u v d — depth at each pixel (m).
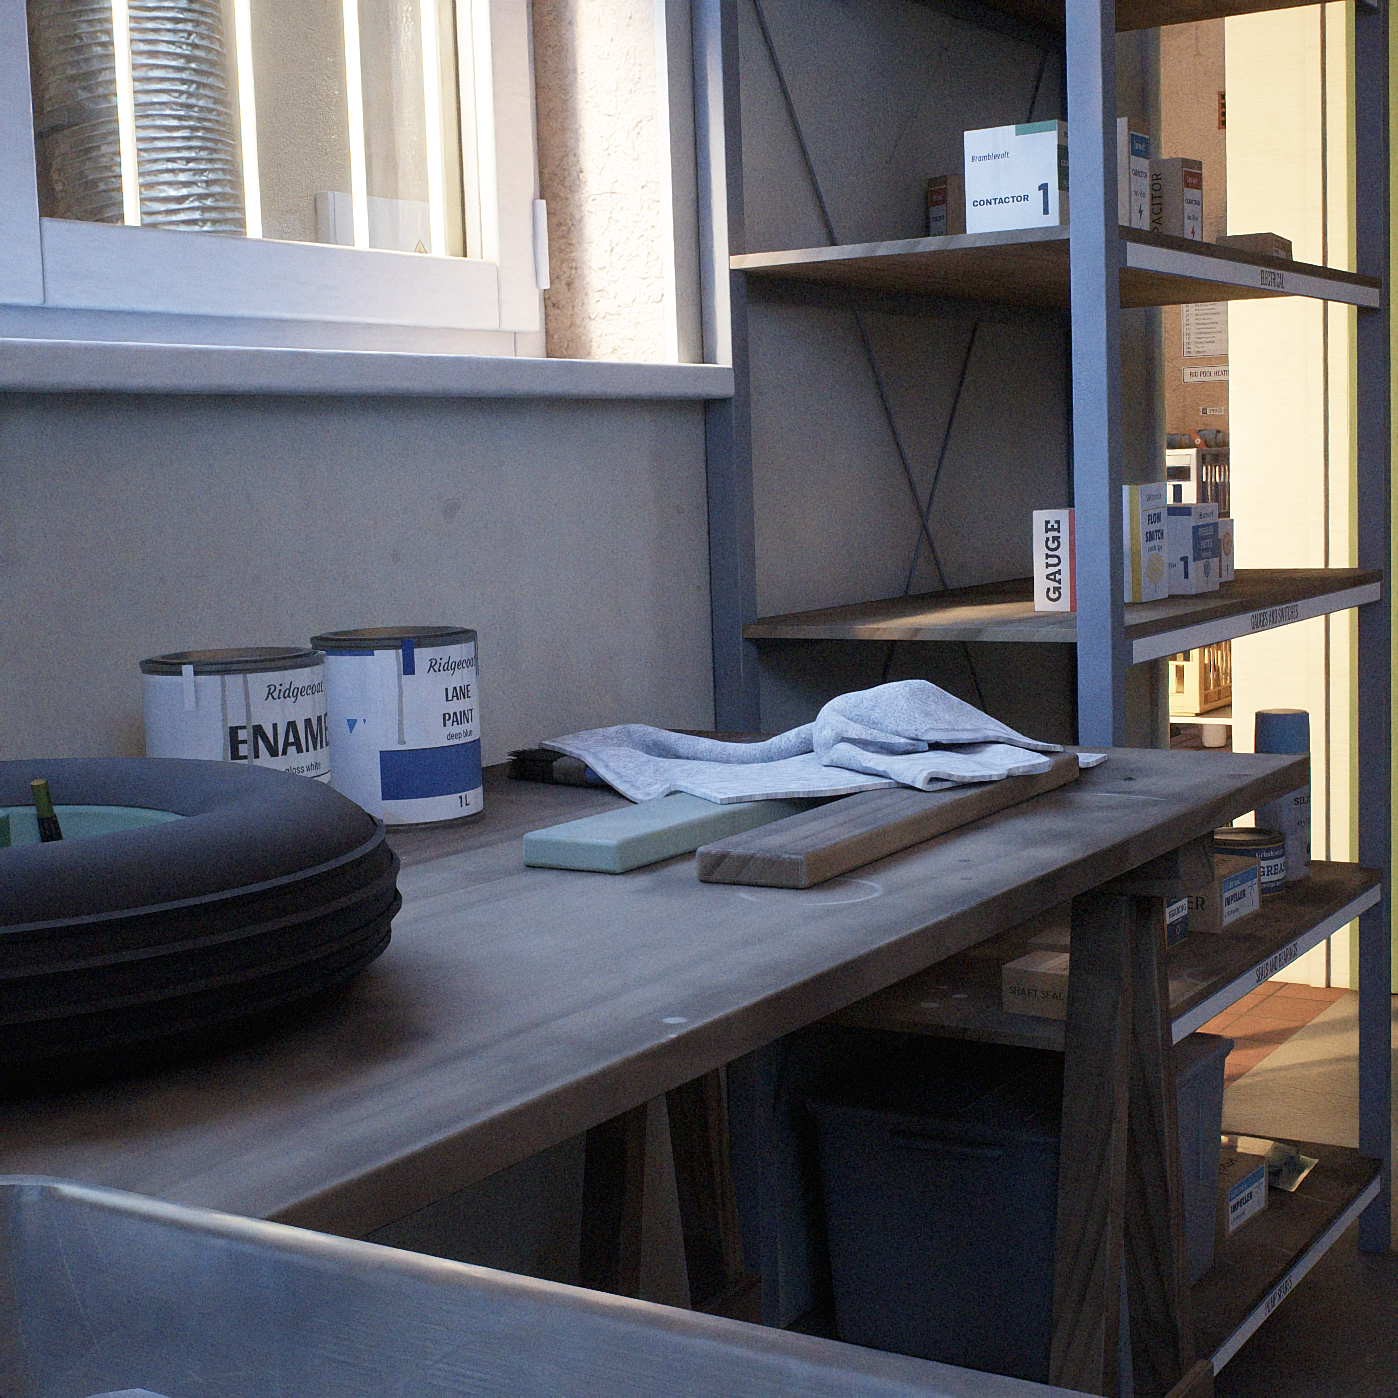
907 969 1.053
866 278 2.143
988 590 2.416
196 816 0.891
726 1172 1.824
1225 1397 2.265
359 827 0.946
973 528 2.527
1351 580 2.448
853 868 1.216
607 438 1.891
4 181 1.484
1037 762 1.424
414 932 1.095
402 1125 0.770
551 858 1.254
